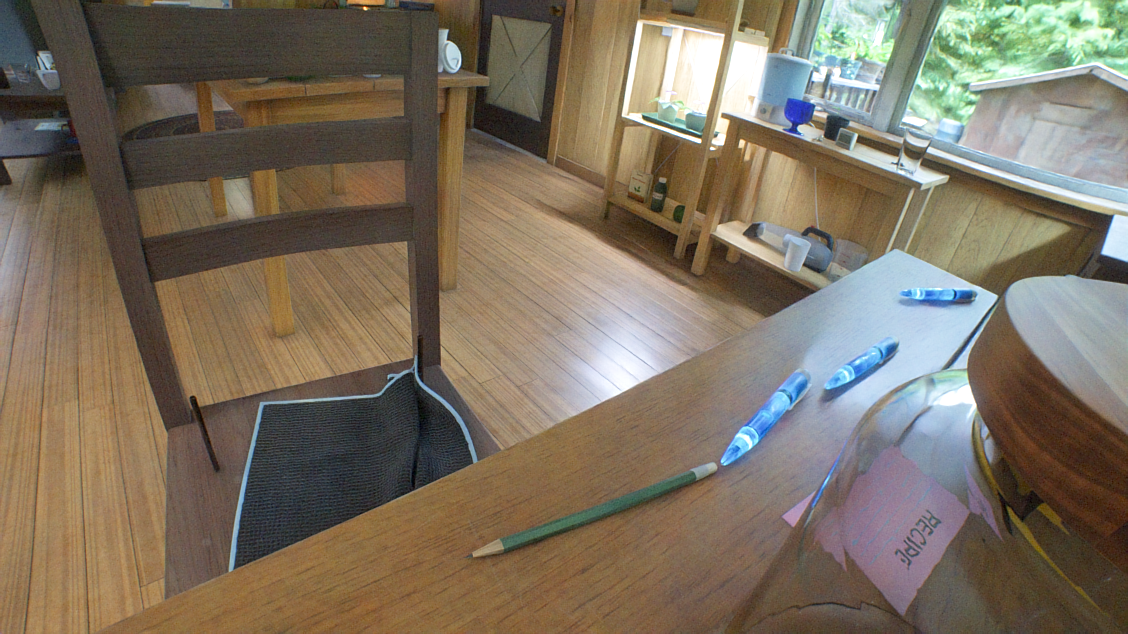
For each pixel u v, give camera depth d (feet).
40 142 8.297
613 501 0.933
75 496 3.293
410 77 2.082
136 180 1.705
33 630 2.591
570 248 7.721
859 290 1.880
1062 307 0.348
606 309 6.395
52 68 8.313
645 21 7.309
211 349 4.871
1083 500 0.236
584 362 5.459
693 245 8.396
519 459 1.020
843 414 1.243
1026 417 0.274
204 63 1.702
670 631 0.751
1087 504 0.234
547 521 0.906
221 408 2.260
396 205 2.310
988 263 5.571
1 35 10.150
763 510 0.970
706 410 1.205
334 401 2.399
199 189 8.247
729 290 7.222
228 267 6.213
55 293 5.293
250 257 2.083
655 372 5.452
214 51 1.703
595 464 1.032
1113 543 0.224
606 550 0.867
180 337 4.953
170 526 1.726
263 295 5.783
